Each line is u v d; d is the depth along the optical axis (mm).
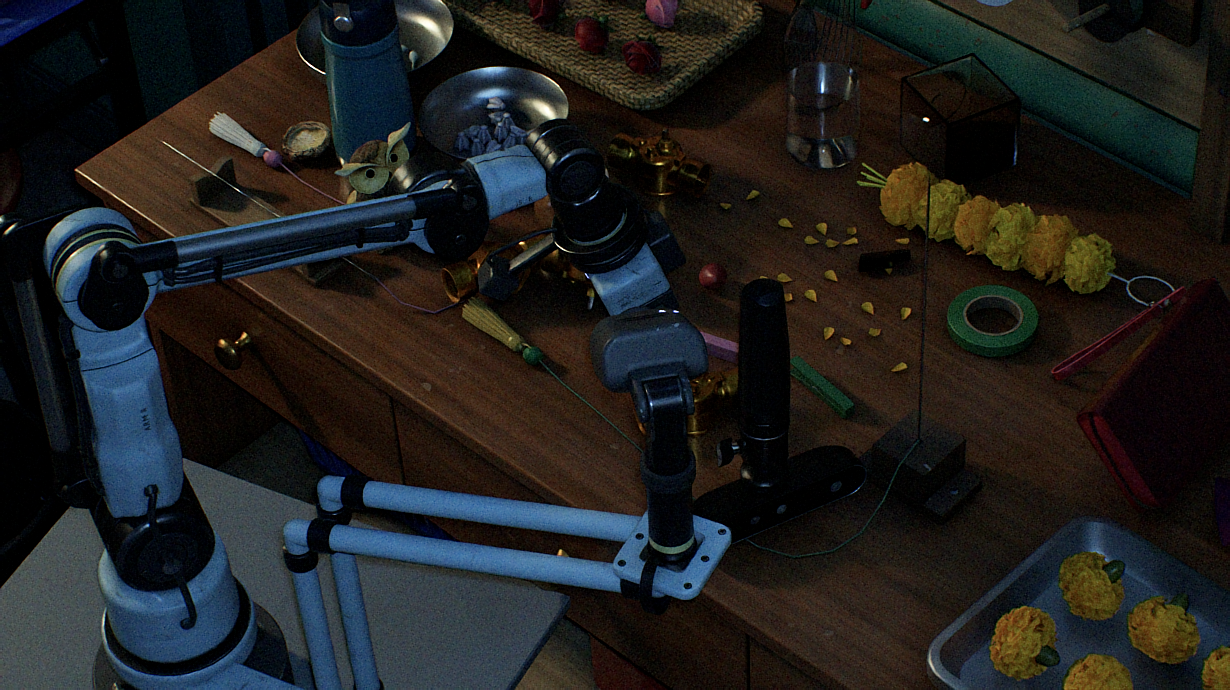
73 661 2085
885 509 1994
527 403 2101
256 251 1752
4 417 2666
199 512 1884
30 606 2132
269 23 2991
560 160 1833
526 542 2141
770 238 2232
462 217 1797
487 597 2114
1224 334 2024
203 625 1929
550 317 2174
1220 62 2077
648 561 1612
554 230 1909
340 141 2296
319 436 2320
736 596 1938
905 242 2217
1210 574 1925
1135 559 1924
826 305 2167
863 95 2371
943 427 1994
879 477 2002
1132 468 1943
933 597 1926
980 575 1939
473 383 2121
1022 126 2326
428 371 2135
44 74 3363
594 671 2407
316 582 1752
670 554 1611
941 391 2085
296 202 2303
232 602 1956
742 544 1976
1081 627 1894
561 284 2204
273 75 2443
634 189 2290
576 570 1634
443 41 2433
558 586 2090
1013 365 2102
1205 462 2010
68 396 3239
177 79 3114
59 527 2197
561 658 2451
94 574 2155
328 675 1815
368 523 2592
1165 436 1965
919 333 2136
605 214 1880
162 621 1909
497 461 2067
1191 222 2205
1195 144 2397
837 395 2068
